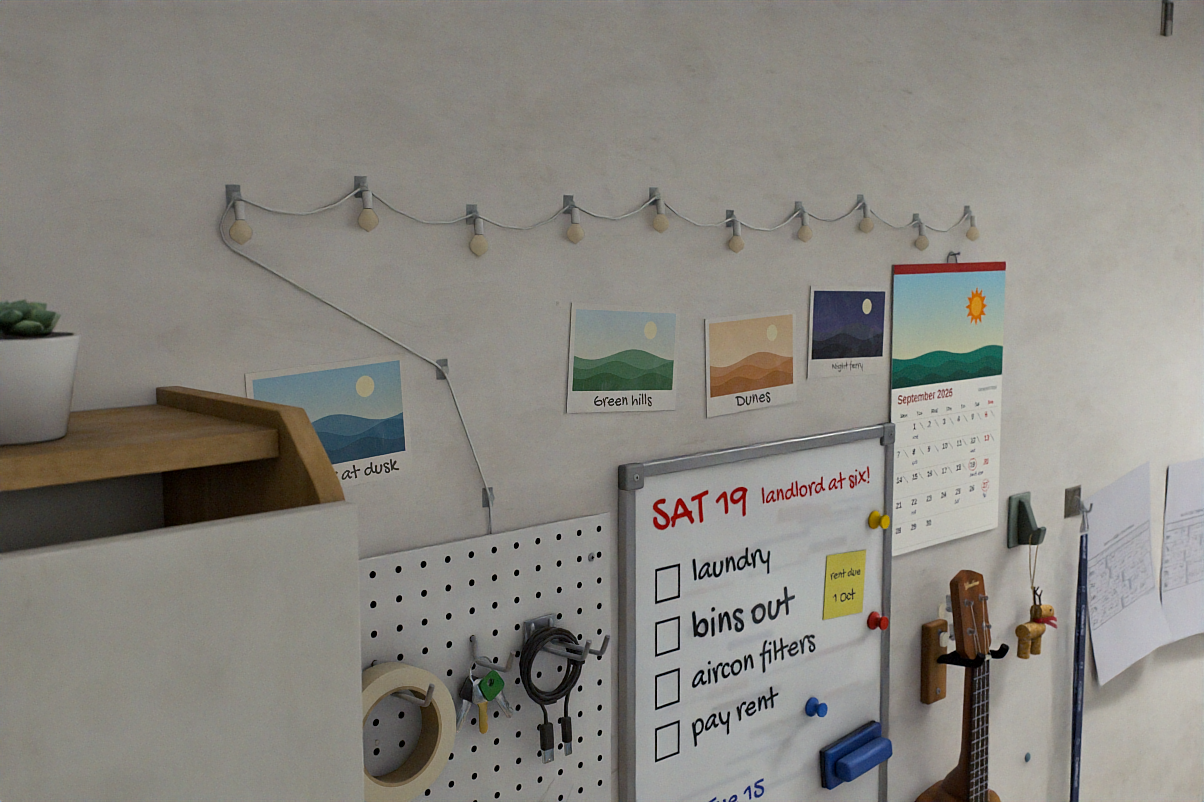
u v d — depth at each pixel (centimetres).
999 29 169.0
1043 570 188.7
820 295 148.7
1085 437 193.8
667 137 130.4
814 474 149.5
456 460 116.1
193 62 96.8
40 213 90.4
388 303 109.9
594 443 127.2
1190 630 221.1
